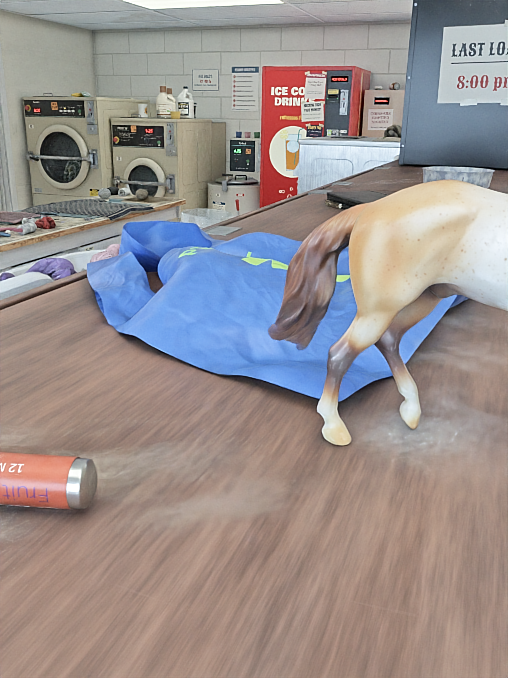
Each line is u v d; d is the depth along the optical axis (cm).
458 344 45.4
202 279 45.6
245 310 43.6
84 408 34.6
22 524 24.8
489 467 29.4
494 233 25.2
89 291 57.1
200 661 18.7
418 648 19.3
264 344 41.8
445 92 199.9
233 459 29.7
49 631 19.7
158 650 19.1
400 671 18.5
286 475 28.5
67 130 551.8
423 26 196.6
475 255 25.5
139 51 637.4
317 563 22.9
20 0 484.9
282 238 59.3
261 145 550.9
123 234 62.7
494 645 19.5
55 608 20.6
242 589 21.6
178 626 20.0
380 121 540.1
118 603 20.9
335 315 45.0
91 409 34.5
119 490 27.1
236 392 36.9
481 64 194.0
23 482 24.7
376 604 21.0
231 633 19.8
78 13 541.8
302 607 20.8
